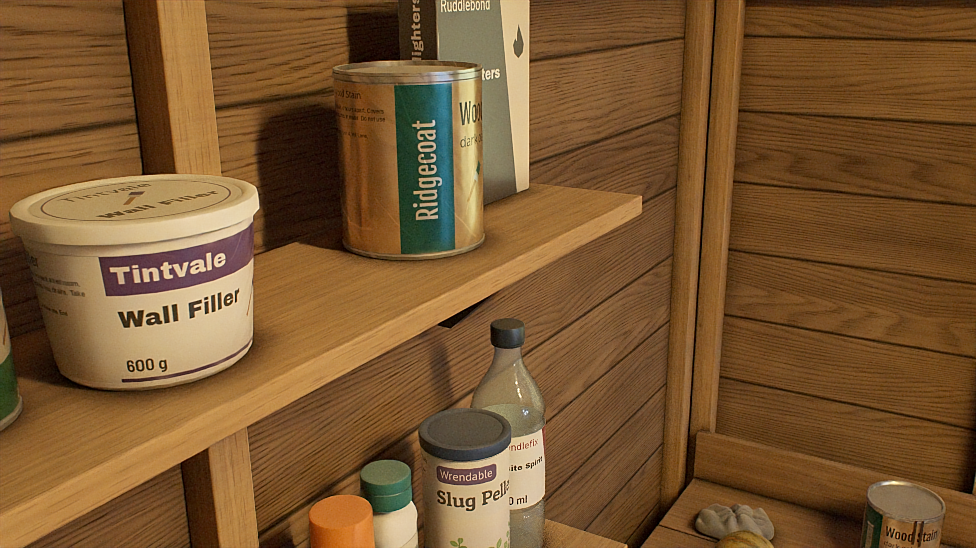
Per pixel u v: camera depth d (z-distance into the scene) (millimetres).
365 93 620
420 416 953
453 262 644
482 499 808
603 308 1327
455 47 733
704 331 1597
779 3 1421
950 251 1387
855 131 1413
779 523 1519
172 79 582
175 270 427
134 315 427
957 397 1438
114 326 428
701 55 1433
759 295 1563
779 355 1573
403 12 721
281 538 793
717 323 1581
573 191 859
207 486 671
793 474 1559
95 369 438
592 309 1293
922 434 1482
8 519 343
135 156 607
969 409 1433
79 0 556
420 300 568
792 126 1460
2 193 533
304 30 724
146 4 570
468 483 799
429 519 830
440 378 976
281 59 707
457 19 730
